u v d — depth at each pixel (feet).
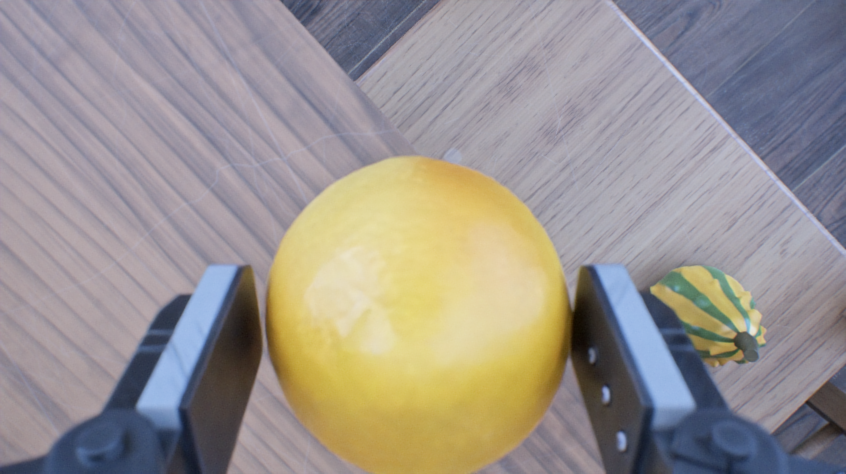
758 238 1.563
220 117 0.564
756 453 0.251
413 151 0.564
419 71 1.538
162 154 0.569
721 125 1.537
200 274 0.579
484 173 1.560
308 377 0.339
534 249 0.359
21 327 0.588
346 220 0.350
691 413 0.269
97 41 0.560
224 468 0.330
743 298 1.343
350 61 3.002
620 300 0.343
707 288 1.380
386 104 1.547
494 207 0.362
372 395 0.308
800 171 3.014
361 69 3.005
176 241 0.577
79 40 0.560
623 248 1.572
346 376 0.317
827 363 1.591
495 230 0.347
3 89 0.566
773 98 2.982
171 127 0.566
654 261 1.574
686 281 1.422
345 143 0.565
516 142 1.551
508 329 0.326
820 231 1.558
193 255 0.578
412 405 0.304
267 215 0.573
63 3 0.557
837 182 3.016
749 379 1.599
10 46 0.562
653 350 0.308
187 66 0.560
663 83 1.530
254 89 0.561
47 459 0.249
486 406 0.324
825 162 3.009
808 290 1.574
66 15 0.558
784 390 1.601
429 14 1.528
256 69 0.560
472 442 0.334
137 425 0.263
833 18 2.940
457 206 0.349
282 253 0.381
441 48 1.531
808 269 1.568
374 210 0.348
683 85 1.529
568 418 0.586
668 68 1.526
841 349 1.587
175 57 0.560
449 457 0.338
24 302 0.585
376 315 0.312
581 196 1.561
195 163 0.569
